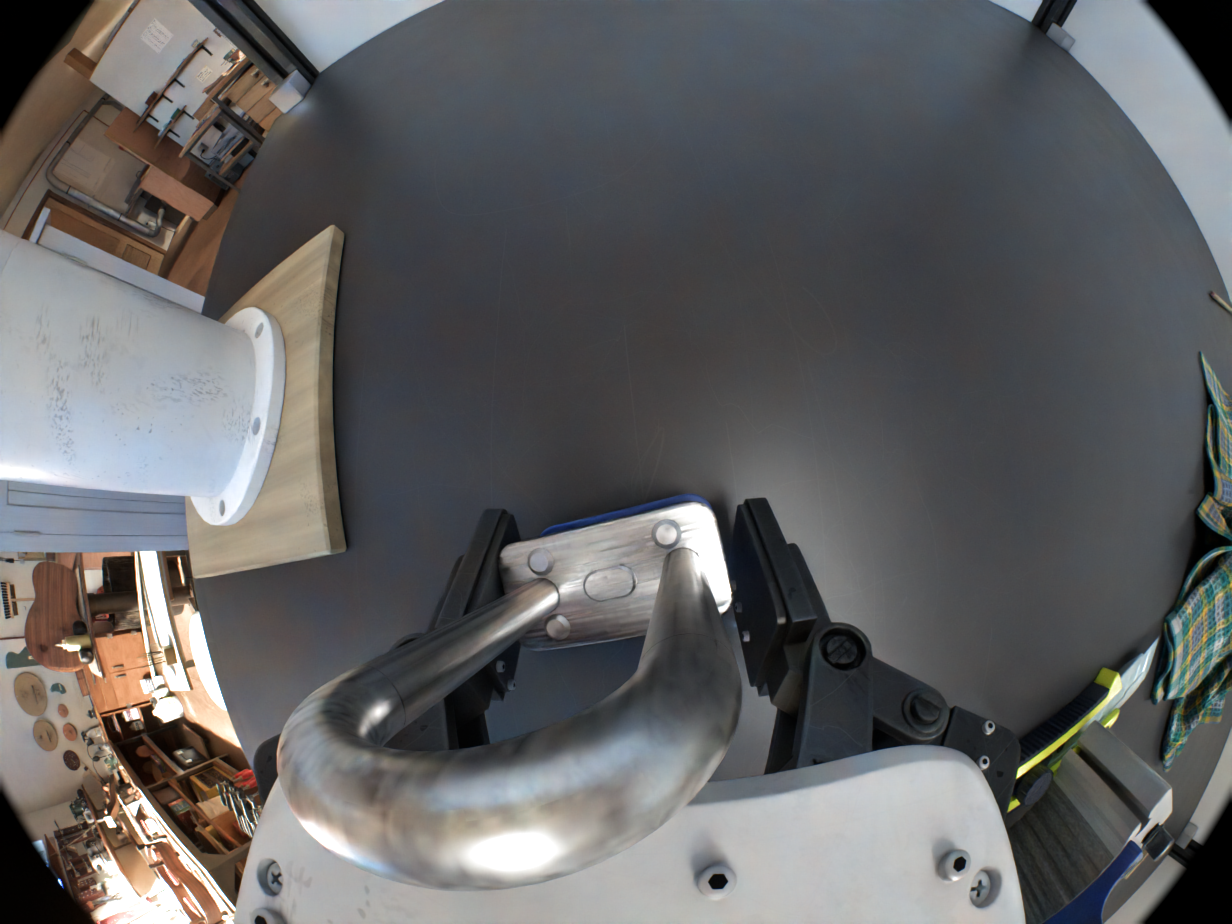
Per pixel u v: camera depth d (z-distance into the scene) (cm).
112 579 86.3
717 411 12.6
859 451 11.7
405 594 13.7
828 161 12.9
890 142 12.5
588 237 14.0
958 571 10.6
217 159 152.7
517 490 13.4
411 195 16.1
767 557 7.9
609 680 12.2
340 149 18.6
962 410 11.1
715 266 13.1
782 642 6.7
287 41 16.6
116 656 110.6
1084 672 8.2
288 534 13.6
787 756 5.9
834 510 11.7
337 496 14.4
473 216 15.1
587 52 15.9
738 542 9.6
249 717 15.0
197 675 132.9
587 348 13.5
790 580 7.1
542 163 14.9
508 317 14.2
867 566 11.3
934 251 11.8
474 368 14.1
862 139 12.7
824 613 7.1
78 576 53.9
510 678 8.4
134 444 7.6
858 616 11.2
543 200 14.6
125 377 6.6
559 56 16.2
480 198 15.2
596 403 13.3
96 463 5.9
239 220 20.7
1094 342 9.7
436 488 13.9
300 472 13.7
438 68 18.2
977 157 11.6
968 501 10.8
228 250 20.3
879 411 11.7
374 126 18.2
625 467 12.9
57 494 23.2
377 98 19.0
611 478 12.9
